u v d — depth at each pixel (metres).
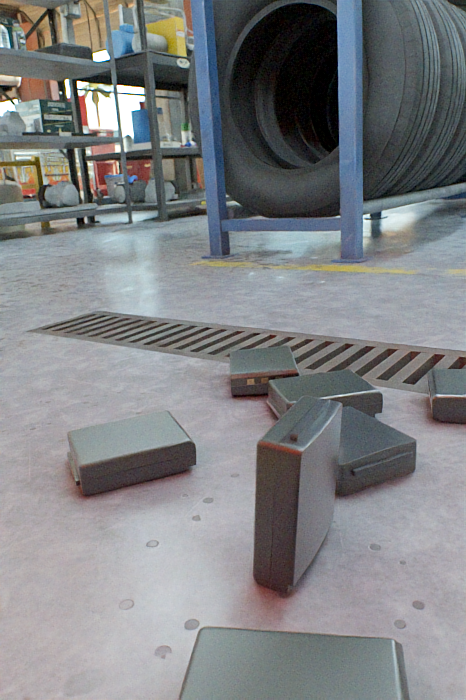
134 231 2.844
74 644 0.302
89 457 0.447
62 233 3.042
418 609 0.309
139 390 0.665
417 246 1.653
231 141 1.684
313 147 2.047
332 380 0.573
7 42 2.730
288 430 0.318
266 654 0.252
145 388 0.670
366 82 1.429
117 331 0.941
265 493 0.313
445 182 2.070
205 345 0.834
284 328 0.885
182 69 3.679
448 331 0.809
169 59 3.241
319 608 0.315
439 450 0.478
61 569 0.362
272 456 0.304
